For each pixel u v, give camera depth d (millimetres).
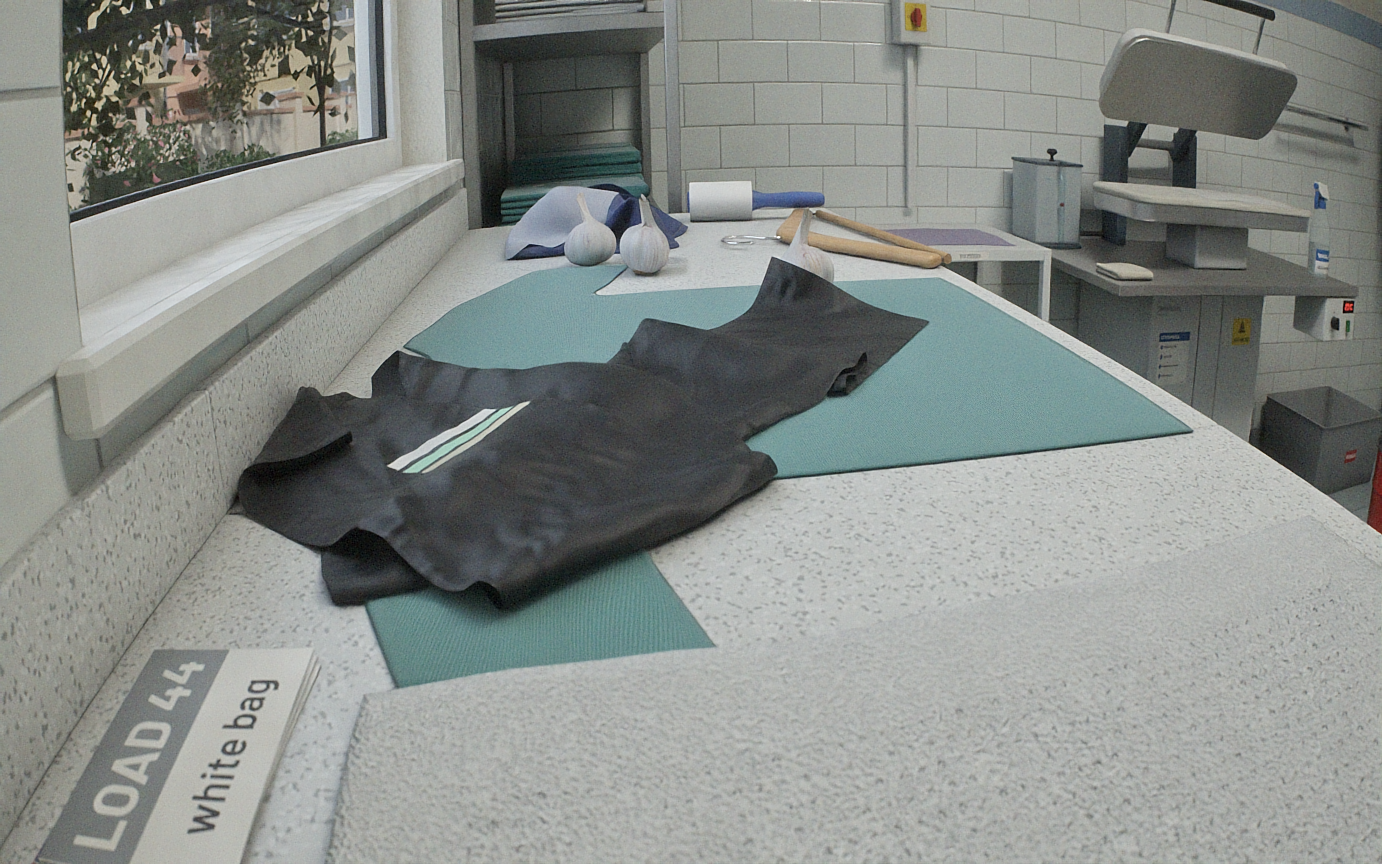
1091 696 258
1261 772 207
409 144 1276
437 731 259
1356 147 2567
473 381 562
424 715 265
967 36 2314
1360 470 2496
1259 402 2772
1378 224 2668
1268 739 220
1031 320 738
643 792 237
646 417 494
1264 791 200
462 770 243
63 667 242
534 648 308
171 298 372
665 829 224
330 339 634
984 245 2080
